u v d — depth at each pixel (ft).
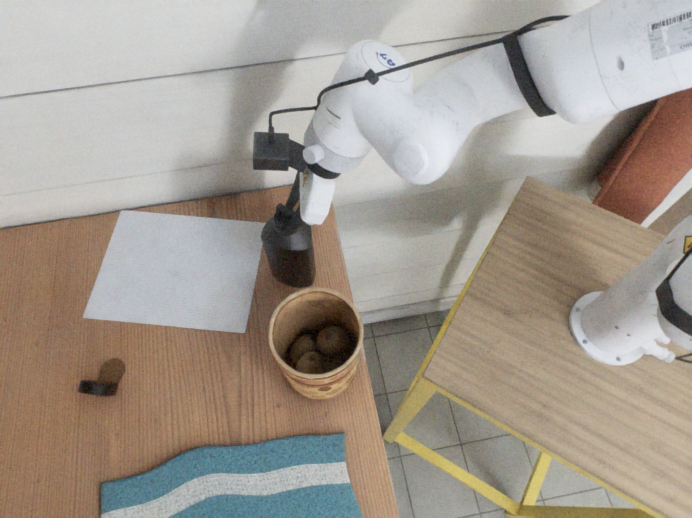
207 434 2.402
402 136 1.512
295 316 2.266
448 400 5.358
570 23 1.216
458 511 4.872
